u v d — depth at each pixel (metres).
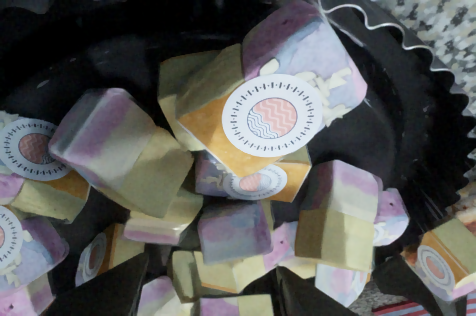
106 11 0.157
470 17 0.176
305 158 0.186
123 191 0.161
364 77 0.180
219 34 0.154
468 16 0.176
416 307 0.509
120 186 0.160
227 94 0.117
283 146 0.131
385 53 0.187
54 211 0.177
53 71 0.160
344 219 0.201
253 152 0.132
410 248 0.293
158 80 0.166
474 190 0.268
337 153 0.216
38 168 0.166
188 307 0.325
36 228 0.193
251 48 0.120
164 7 0.155
